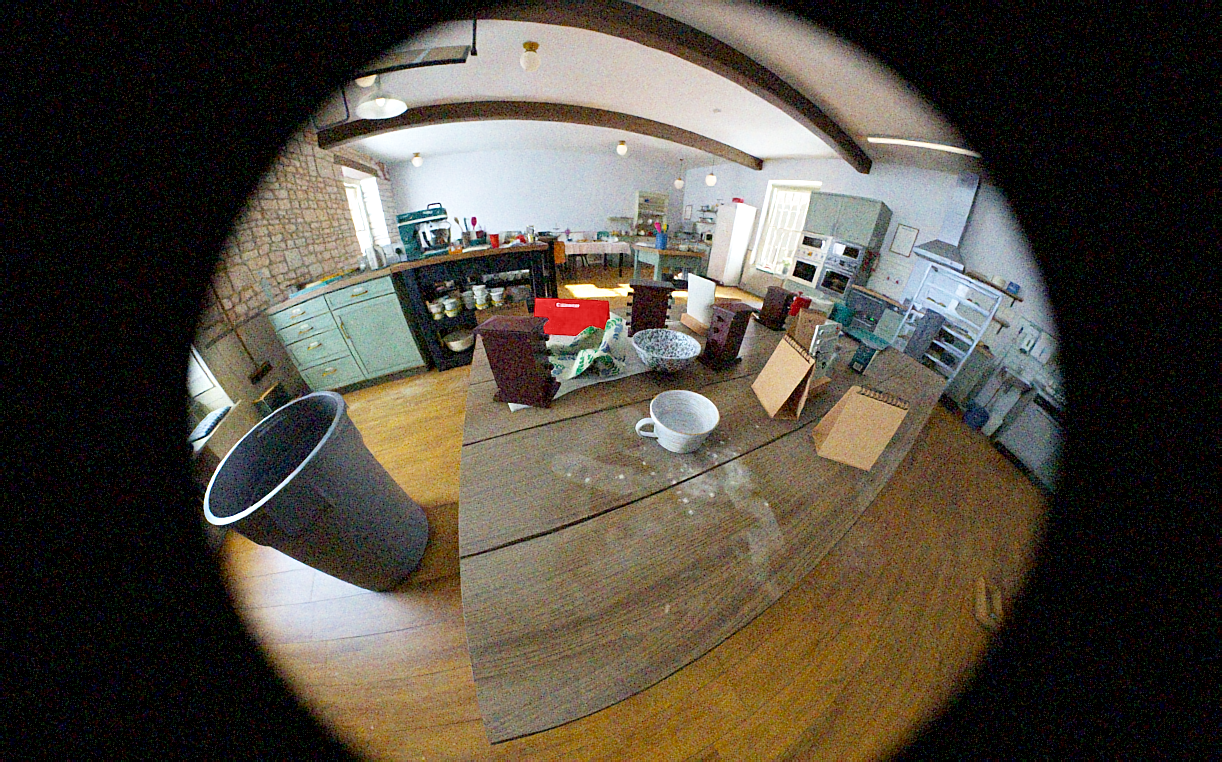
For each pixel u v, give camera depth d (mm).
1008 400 1490
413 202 3683
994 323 1489
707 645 180
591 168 4795
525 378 397
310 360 1274
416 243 1381
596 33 928
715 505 297
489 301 1934
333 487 462
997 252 1179
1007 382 1473
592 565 236
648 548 253
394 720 370
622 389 477
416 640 596
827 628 691
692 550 252
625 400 451
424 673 520
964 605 583
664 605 209
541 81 1605
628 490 309
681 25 782
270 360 1119
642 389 481
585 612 200
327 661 417
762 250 4742
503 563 227
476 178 3983
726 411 443
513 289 1873
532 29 804
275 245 1033
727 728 480
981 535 840
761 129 2393
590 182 5020
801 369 378
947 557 802
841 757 322
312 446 622
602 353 466
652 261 2261
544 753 412
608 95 2015
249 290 853
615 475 325
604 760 413
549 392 436
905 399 544
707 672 626
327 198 1601
